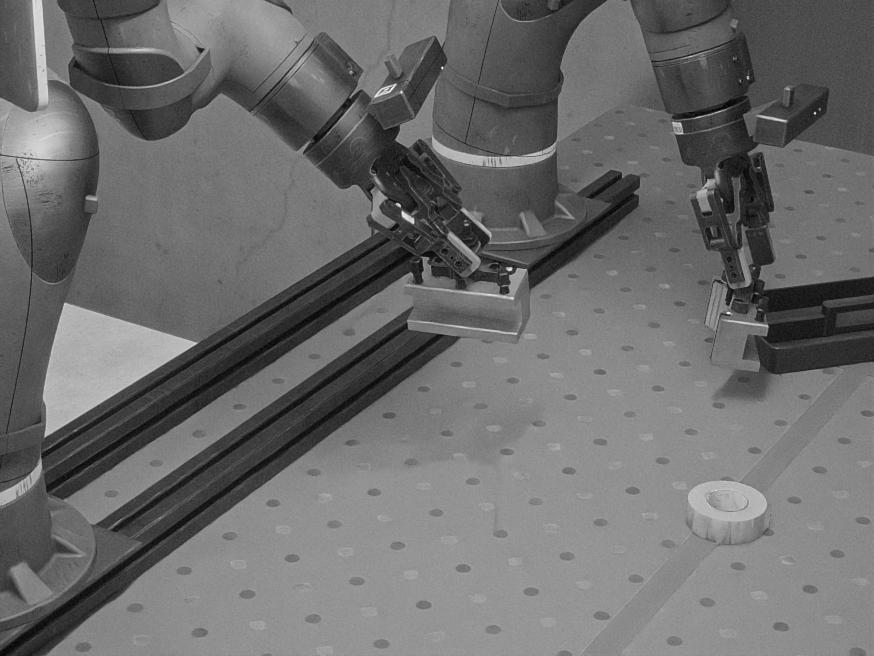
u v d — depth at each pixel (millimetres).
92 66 1492
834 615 1575
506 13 1993
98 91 1506
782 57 3113
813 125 3129
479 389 1908
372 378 1862
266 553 1636
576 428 1842
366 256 2086
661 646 1530
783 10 3083
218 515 1682
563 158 2473
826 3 3042
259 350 1933
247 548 1642
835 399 1907
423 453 1793
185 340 3911
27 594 1464
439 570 1619
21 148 1382
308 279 2030
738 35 1855
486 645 1526
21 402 1424
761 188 1912
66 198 1389
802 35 3082
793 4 3070
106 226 3911
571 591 1596
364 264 2068
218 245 3778
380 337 1913
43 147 1387
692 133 1828
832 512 1718
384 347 1894
